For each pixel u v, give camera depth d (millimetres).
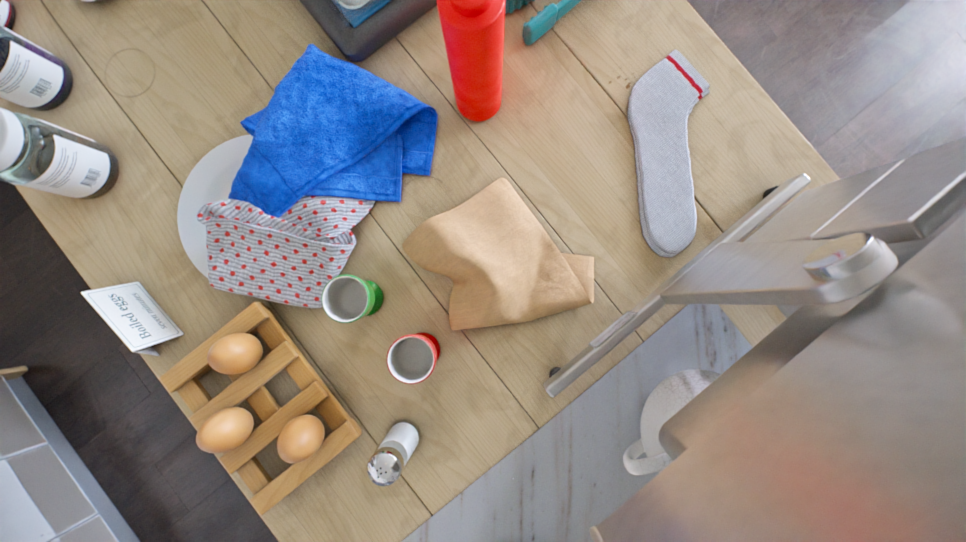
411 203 437
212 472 1180
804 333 255
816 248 241
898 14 1264
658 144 435
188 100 444
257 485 399
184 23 449
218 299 431
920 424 131
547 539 416
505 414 425
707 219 437
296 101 406
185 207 420
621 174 440
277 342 407
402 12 417
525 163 440
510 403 425
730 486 162
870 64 1254
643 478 419
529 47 448
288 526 418
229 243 404
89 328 1204
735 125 443
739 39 1258
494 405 425
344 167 417
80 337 1202
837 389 166
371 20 412
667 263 434
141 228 436
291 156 410
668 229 430
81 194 419
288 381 426
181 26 449
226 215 403
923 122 1244
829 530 123
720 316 429
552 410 425
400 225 436
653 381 425
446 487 420
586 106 444
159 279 432
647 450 384
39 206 437
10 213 1224
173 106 444
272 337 407
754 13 1263
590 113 444
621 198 438
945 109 1246
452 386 426
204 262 417
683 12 451
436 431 424
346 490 420
